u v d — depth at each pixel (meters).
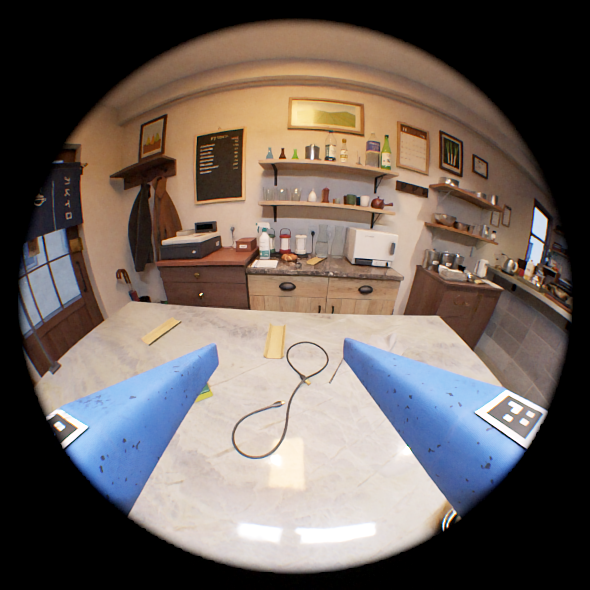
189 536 0.106
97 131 0.582
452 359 0.521
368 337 0.668
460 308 1.143
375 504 0.186
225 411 0.380
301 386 0.468
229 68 0.662
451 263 1.309
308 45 0.493
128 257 1.419
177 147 1.037
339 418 0.377
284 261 1.195
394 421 0.053
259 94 0.873
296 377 0.497
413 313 1.486
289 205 1.172
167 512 0.136
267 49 0.528
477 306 1.090
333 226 1.332
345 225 1.333
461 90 0.467
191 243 1.037
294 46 0.507
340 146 1.066
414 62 0.427
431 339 0.638
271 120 0.984
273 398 0.429
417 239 1.343
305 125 0.996
